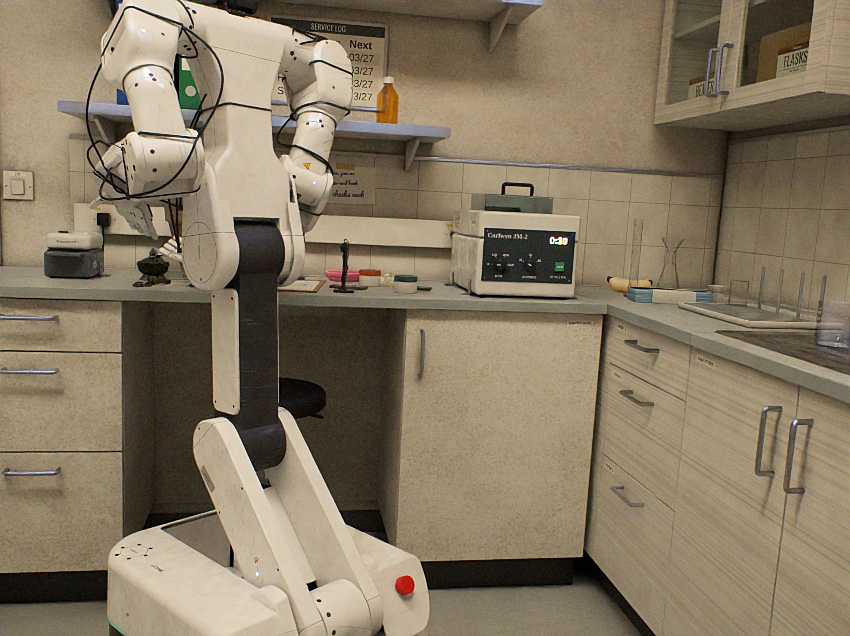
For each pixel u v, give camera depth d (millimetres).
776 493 1500
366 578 1637
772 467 1515
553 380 2291
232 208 1616
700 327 1875
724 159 2801
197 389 2608
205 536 1944
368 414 2718
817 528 1383
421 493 2277
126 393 2143
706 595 1738
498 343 2246
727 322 1992
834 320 2150
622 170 2733
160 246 2521
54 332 2042
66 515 2120
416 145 2411
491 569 2427
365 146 2588
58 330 2043
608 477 2281
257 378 1692
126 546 1736
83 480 2113
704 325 1914
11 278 2140
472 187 2658
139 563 1660
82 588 2227
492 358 2250
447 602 2325
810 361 1474
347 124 2301
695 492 1796
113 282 2169
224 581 1601
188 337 2577
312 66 1762
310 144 1746
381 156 2590
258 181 1662
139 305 2296
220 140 1631
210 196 1578
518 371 2269
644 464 2054
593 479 2391
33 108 2406
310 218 1809
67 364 2060
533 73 2642
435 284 2569
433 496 2285
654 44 2695
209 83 1624
